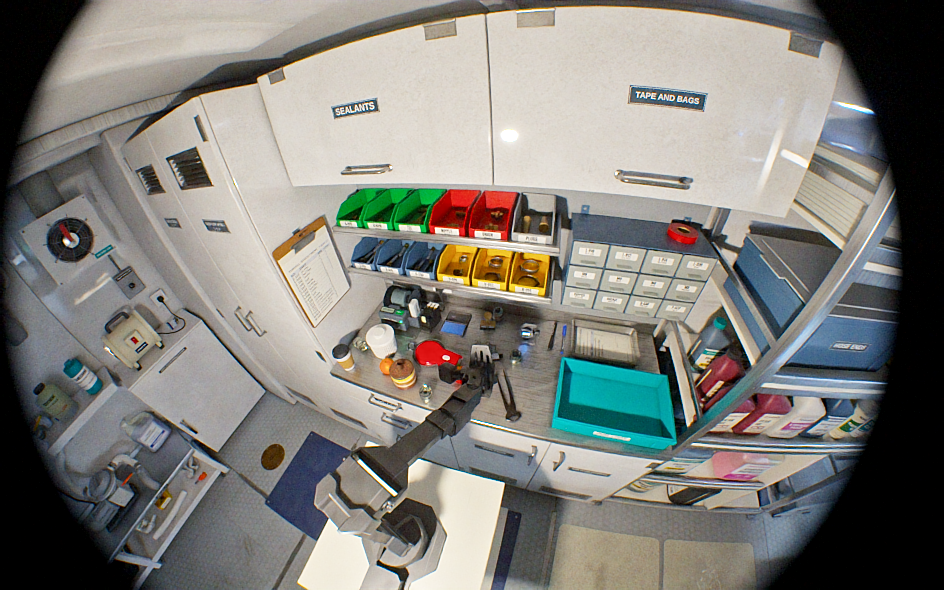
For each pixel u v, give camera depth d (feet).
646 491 3.429
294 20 1.405
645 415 2.344
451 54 1.377
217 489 4.161
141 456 3.604
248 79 2.862
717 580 2.237
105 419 3.182
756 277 1.635
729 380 1.914
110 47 0.679
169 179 2.167
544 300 2.546
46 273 2.405
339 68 1.612
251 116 1.896
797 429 1.533
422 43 1.381
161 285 4.390
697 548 2.725
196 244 2.763
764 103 0.919
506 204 2.804
